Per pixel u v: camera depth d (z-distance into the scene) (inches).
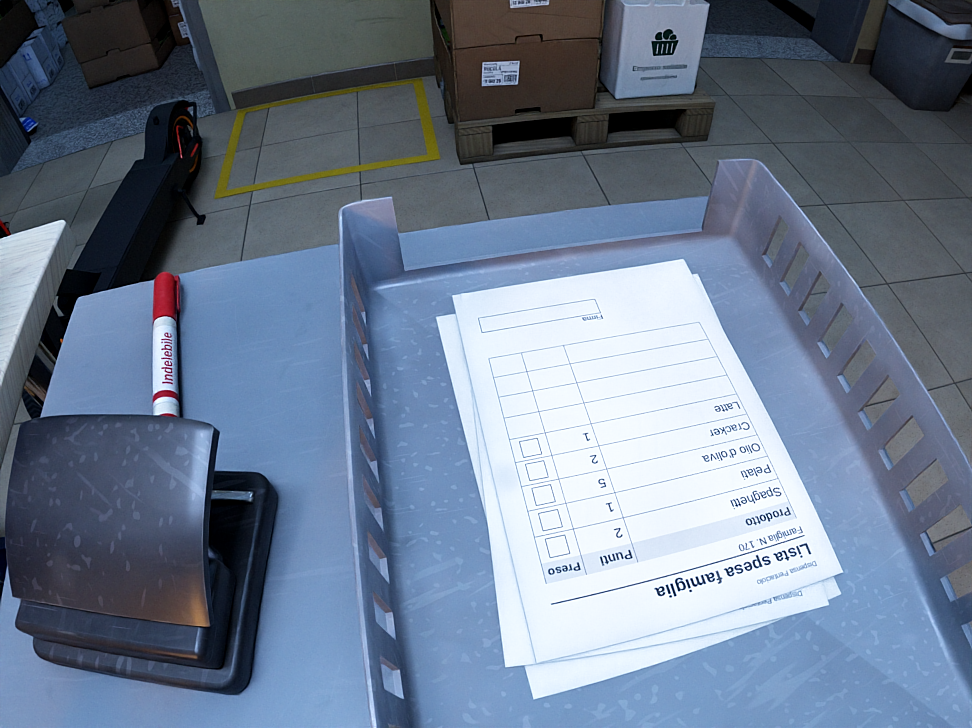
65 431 8.81
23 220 67.57
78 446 8.70
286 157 70.31
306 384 12.81
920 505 9.38
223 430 12.15
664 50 60.96
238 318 14.08
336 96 79.61
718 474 10.93
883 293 53.82
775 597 9.46
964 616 8.23
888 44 78.75
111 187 69.88
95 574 8.17
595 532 10.37
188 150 62.82
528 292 13.90
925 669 8.40
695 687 8.72
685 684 8.76
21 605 8.24
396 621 9.30
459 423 11.93
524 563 10.07
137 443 8.71
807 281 12.22
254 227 62.08
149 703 8.72
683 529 10.31
